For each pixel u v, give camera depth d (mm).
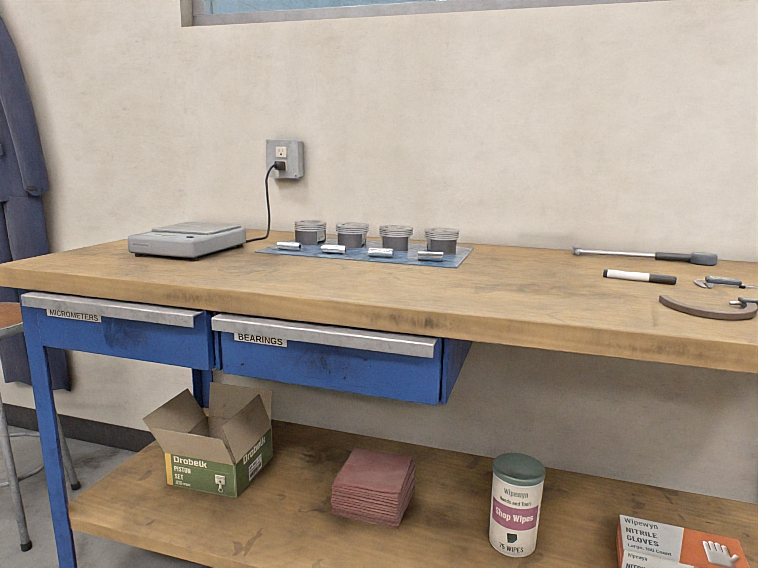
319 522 1334
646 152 1368
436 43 1456
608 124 1379
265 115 1647
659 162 1364
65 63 1815
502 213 1507
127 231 1898
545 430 1614
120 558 1577
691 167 1346
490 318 863
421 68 1482
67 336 1158
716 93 1296
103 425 2143
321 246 1435
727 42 1266
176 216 1824
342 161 1609
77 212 1944
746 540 1299
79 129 1859
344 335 923
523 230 1500
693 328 820
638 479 1565
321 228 1459
